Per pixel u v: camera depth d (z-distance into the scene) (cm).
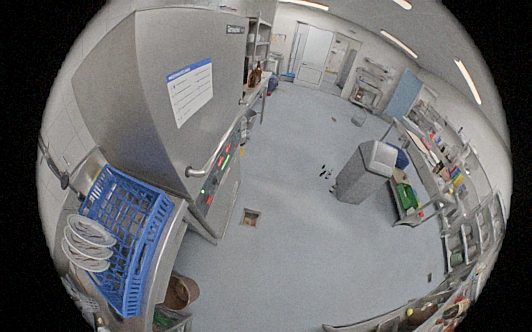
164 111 25.6
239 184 144.9
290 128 242.7
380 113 419.7
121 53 9.8
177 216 45.4
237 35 42.7
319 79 385.8
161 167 37.1
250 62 177.0
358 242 135.4
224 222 112.4
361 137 276.1
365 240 137.5
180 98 29.6
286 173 180.1
